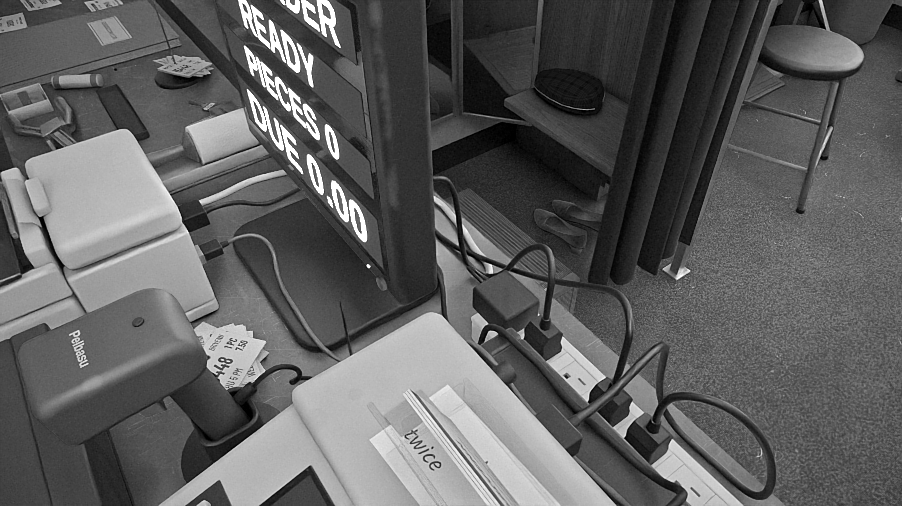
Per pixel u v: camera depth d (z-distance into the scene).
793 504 1.415
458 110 2.218
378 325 0.625
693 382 1.652
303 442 0.327
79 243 0.516
